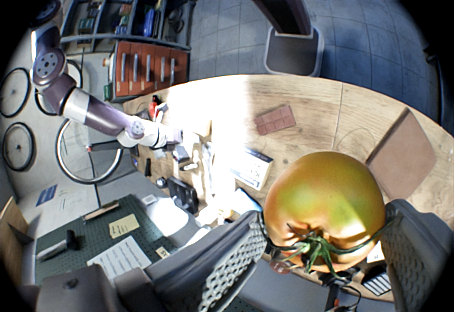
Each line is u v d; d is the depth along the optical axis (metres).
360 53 0.469
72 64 0.585
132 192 0.879
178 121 0.559
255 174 0.359
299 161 0.062
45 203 0.510
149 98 0.675
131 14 0.630
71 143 0.951
